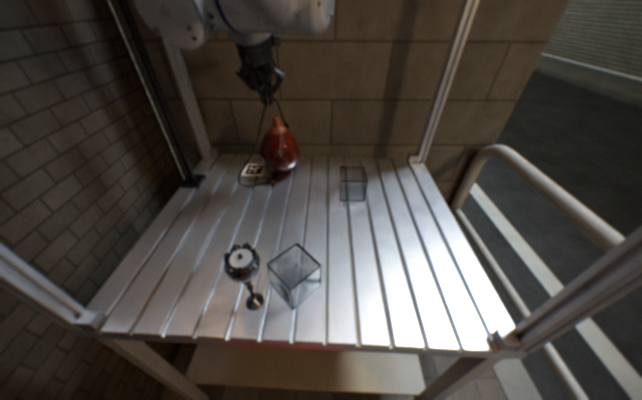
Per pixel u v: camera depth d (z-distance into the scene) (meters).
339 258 0.577
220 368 0.860
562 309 0.344
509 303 1.400
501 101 0.923
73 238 0.625
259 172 0.854
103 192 0.714
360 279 0.534
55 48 0.581
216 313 0.476
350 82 0.879
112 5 0.737
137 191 0.850
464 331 0.452
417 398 0.805
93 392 0.683
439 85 0.743
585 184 2.289
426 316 0.473
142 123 0.874
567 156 2.688
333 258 0.576
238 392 0.987
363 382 0.830
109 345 0.525
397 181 0.816
